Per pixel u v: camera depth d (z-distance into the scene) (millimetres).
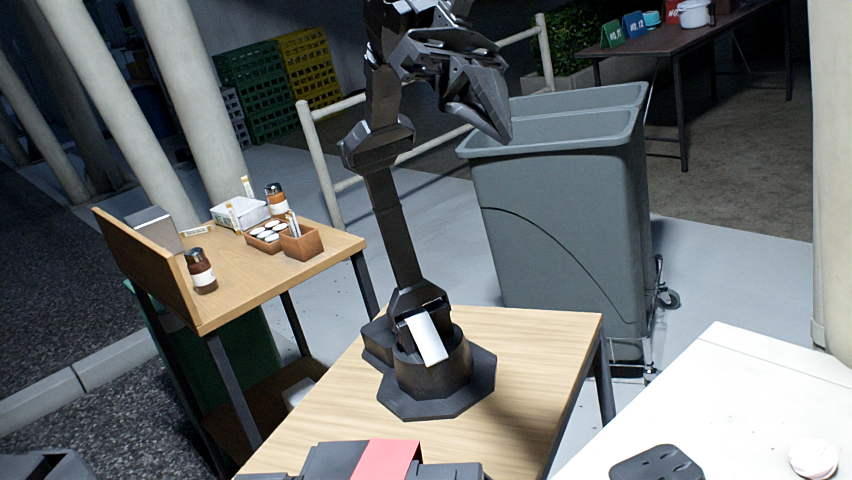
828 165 668
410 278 1059
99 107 2991
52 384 2803
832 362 779
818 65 632
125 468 2346
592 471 709
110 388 2864
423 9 635
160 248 1300
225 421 1921
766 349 825
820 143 673
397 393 1114
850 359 756
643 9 4950
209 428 1907
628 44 3608
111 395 2817
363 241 1532
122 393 2811
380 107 848
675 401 777
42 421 2749
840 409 712
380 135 895
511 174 1916
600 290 1998
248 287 1428
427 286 1067
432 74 630
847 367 766
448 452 973
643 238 2197
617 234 1889
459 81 623
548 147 1822
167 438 2452
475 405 1056
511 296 2132
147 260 1402
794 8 4972
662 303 2490
